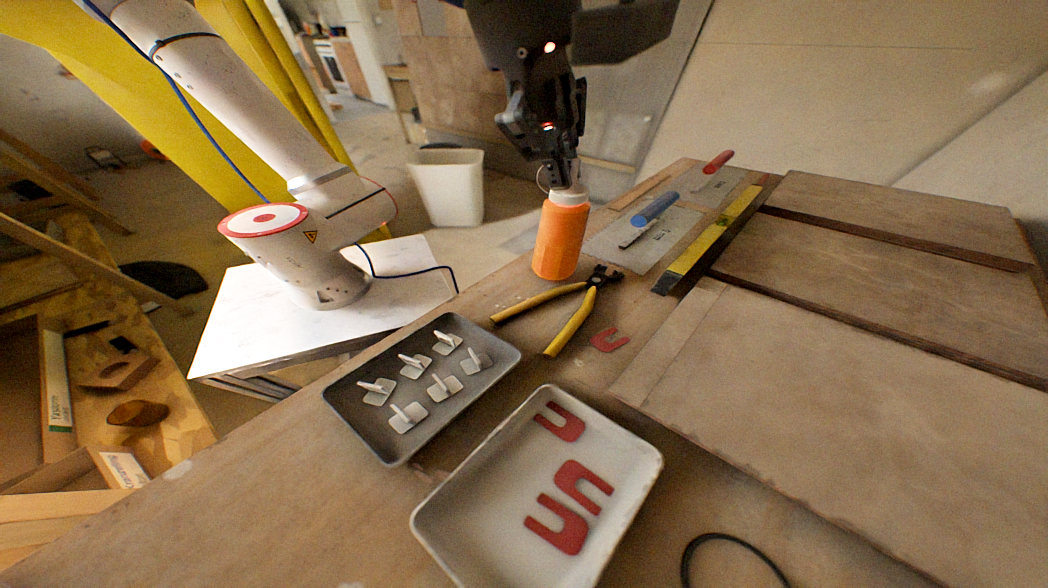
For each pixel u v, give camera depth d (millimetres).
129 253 1707
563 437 256
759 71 1210
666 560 202
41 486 634
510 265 443
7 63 2105
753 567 199
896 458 224
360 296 566
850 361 286
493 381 281
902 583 192
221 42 368
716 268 410
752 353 294
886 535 191
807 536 210
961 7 875
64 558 206
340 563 203
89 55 780
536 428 265
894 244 465
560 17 181
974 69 933
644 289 401
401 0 1897
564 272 394
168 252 1710
